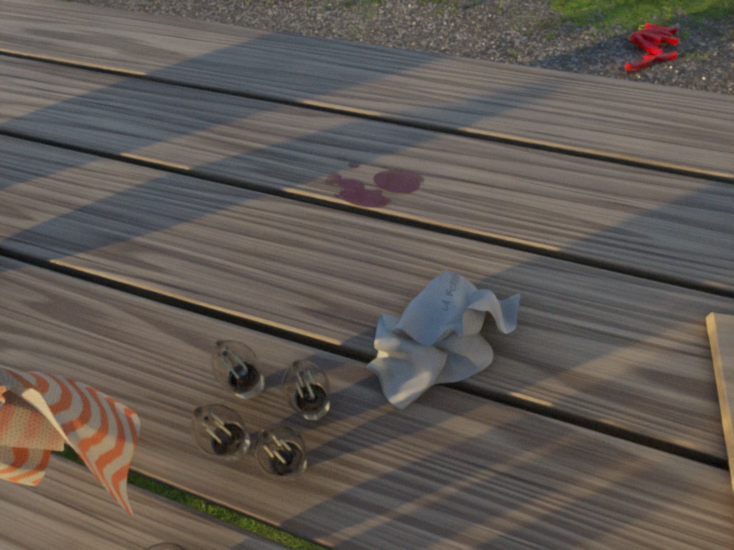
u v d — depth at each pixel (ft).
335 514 1.202
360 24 6.530
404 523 1.182
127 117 2.041
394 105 1.965
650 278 1.519
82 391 1.052
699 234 1.550
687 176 1.714
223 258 1.628
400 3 6.725
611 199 1.645
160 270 1.620
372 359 1.445
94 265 1.650
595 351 1.373
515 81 1.990
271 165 1.837
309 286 1.548
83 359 1.470
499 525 1.166
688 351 1.355
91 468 0.858
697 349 1.356
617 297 1.455
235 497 1.238
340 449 1.282
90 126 2.027
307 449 1.288
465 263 1.553
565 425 1.275
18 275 1.651
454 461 1.247
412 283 1.528
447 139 1.845
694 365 1.333
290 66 2.144
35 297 1.599
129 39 2.341
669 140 1.766
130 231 1.717
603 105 1.883
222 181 1.850
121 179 1.854
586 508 1.172
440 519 1.181
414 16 6.541
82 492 1.267
